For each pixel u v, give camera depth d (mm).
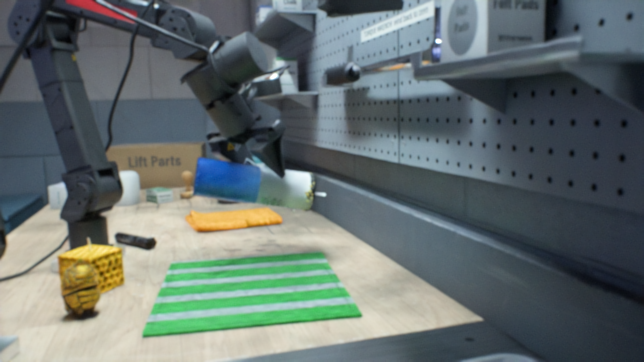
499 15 428
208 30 759
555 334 479
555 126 453
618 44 385
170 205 1397
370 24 837
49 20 799
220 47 731
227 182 794
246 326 586
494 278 566
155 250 935
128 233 986
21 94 1904
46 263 870
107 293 714
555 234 499
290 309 629
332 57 1036
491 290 572
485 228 611
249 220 1100
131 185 1404
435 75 477
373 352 520
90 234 830
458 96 600
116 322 613
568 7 430
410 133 725
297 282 727
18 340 539
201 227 1057
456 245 637
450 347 526
